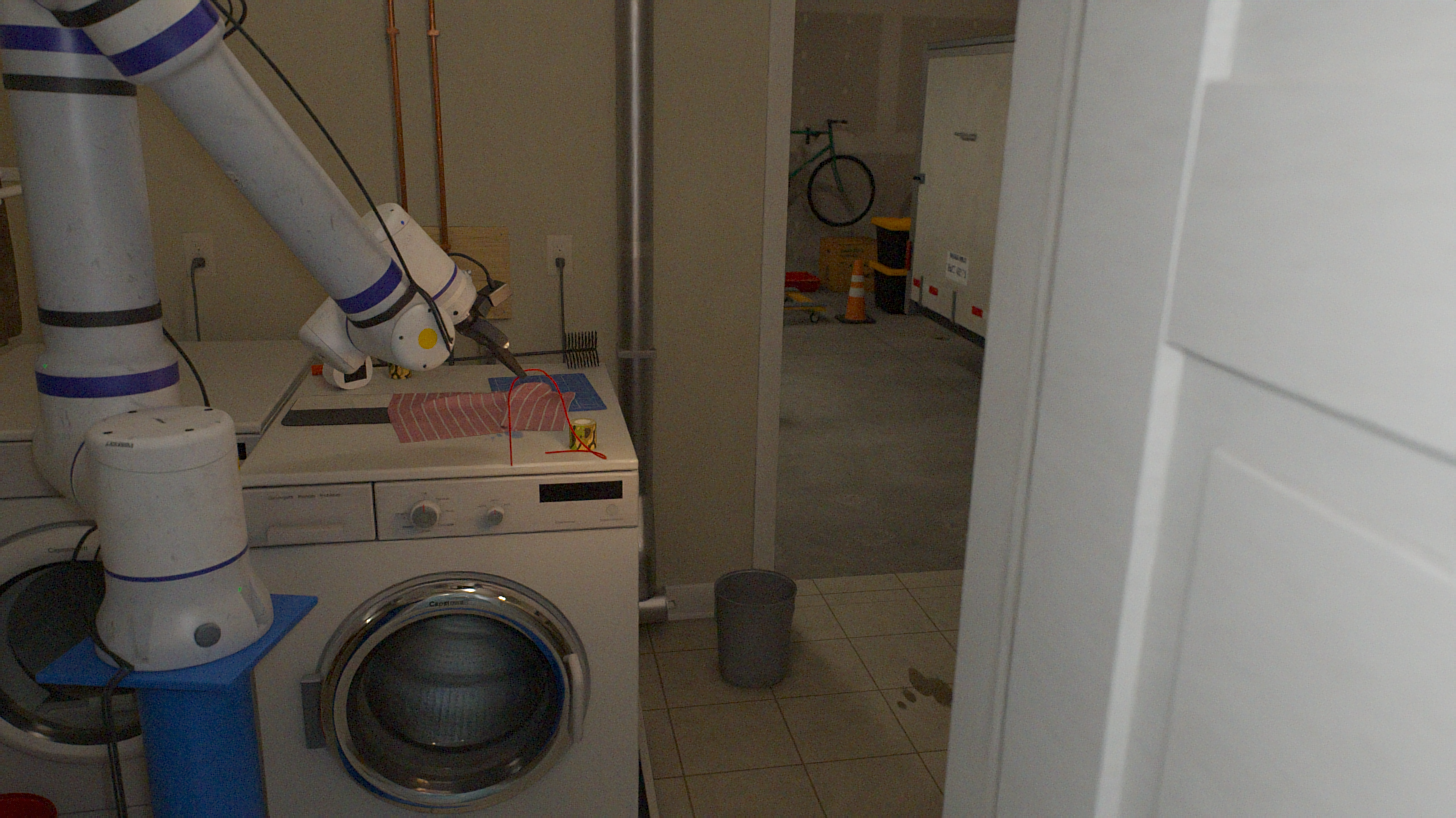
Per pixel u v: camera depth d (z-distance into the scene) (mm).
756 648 2989
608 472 1936
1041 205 670
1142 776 515
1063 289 559
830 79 9787
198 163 2791
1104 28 513
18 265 2723
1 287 2000
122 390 1354
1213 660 447
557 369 2546
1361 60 368
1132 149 490
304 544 1869
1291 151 386
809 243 10188
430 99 2856
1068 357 555
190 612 1298
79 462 1317
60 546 2037
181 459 1254
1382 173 345
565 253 3037
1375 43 362
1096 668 534
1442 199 323
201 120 1265
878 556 3931
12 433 2007
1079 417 544
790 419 5572
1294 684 398
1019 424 708
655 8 2904
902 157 10130
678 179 3046
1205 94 436
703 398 3249
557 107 2925
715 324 3190
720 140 3038
